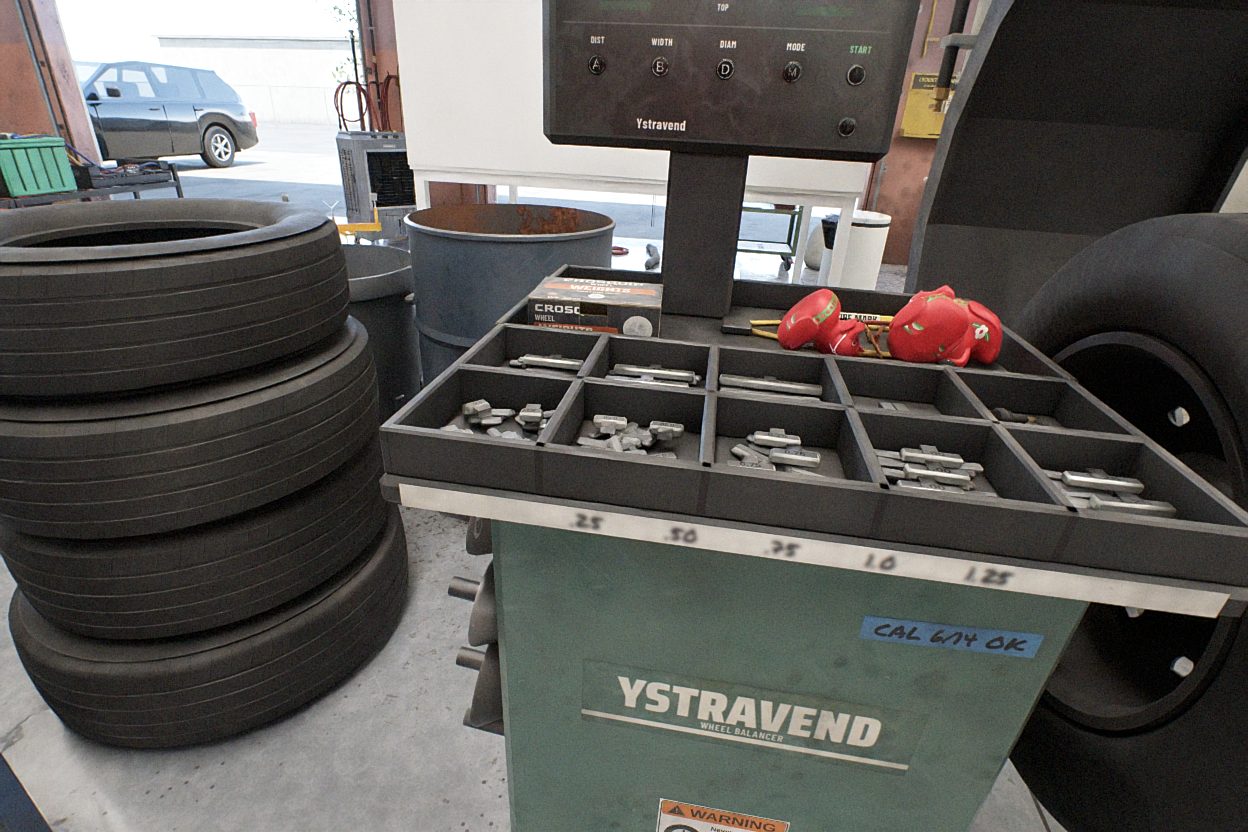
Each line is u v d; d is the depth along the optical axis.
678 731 0.599
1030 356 0.659
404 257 2.038
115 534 0.937
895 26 0.638
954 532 0.391
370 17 5.506
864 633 0.507
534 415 0.507
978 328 0.689
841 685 0.537
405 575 1.487
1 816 0.889
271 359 1.018
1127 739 0.569
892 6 0.631
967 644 0.494
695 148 0.730
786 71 0.671
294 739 1.180
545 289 0.709
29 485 0.880
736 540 0.415
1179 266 0.555
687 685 0.569
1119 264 0.640
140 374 0.888
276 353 1.021
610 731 0.617
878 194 5.499
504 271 1.476
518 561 0.537
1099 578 0.382
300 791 1.090
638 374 0.609
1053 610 0.467
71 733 1.162
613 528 0.428
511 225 1.969
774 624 0.520
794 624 0.516
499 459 0.426
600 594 0.538
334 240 1.145
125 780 1.087
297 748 1.163
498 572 0.553
